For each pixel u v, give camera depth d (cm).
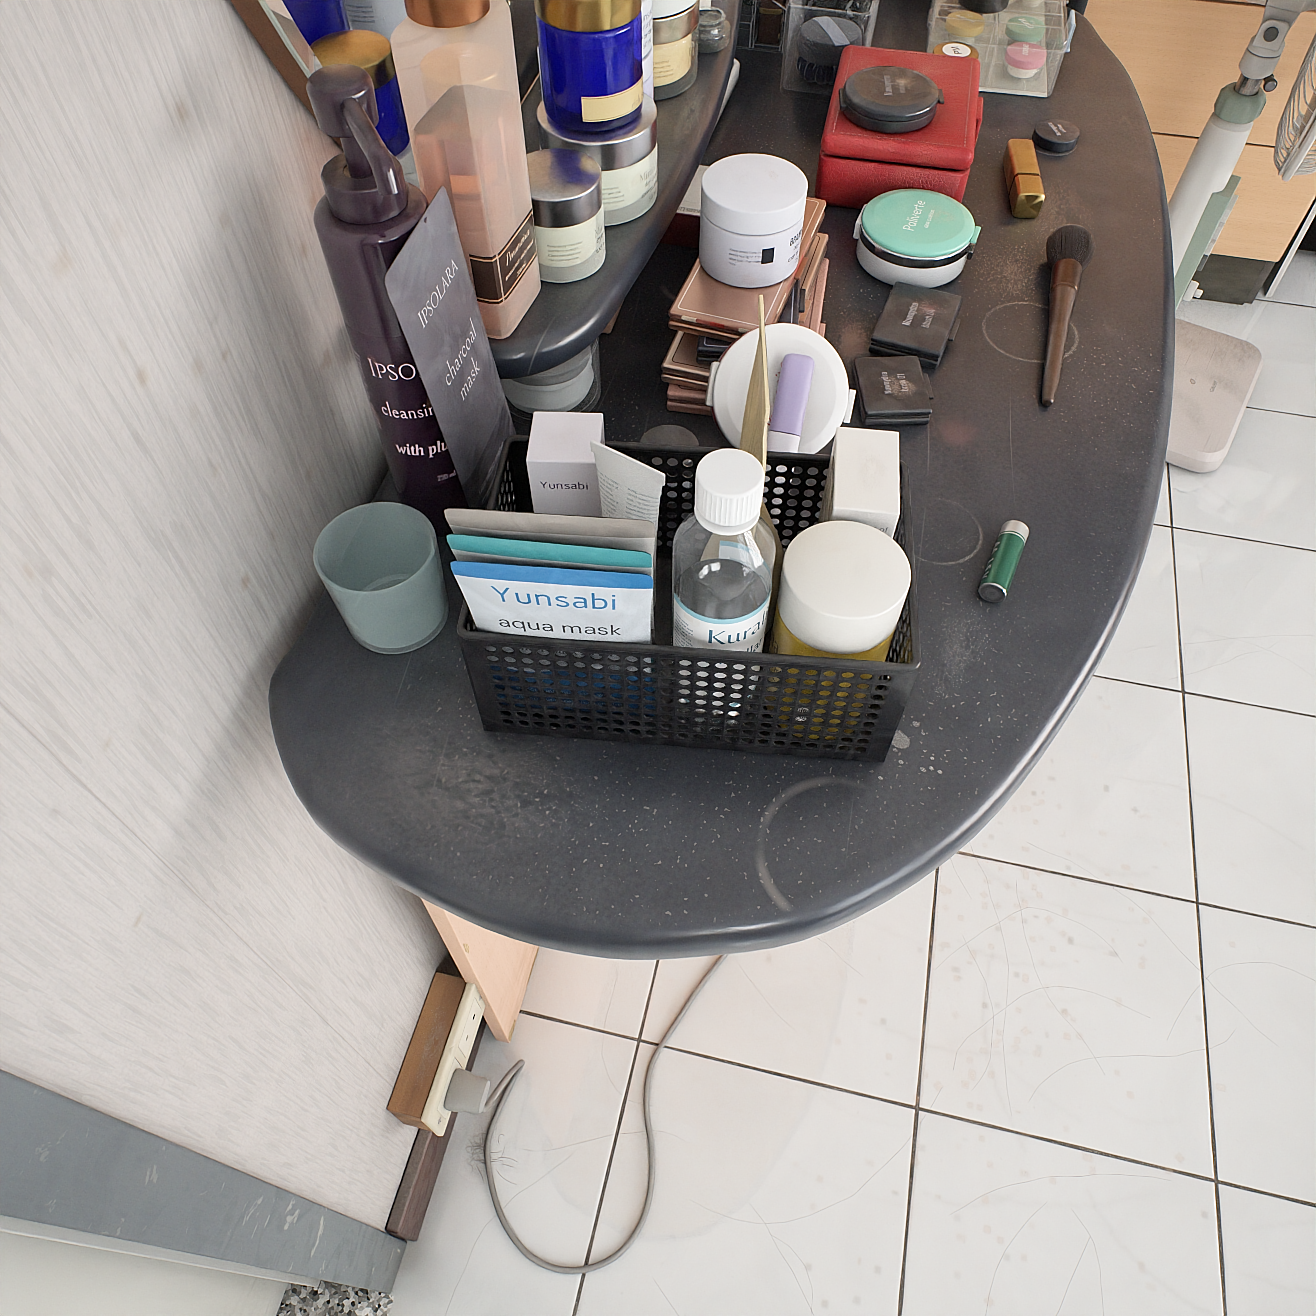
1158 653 138.6
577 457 44.6
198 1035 53.0
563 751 48.1
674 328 59.2
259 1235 64.0
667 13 61.0
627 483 42.5
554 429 45.6
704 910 43.7
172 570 43.3
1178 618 142.0
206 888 51.0
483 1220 100.3
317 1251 74.9
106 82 34.6
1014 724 48.9
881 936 116.4
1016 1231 99.7
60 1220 43.3
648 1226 100.0
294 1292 96.5
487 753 48.0
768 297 59.0
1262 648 139.1
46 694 37.4
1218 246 172.5
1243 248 171.8
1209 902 118.7
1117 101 81.7
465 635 41.9
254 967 57.7
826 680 42.3
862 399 60.4
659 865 44.8
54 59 32.3
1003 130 79.3
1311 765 128.9
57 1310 60.5
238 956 55.6
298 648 51.5
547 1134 104.7
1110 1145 104.1
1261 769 128.6
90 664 39.4
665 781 47.2
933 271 66.6
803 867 44.8
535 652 42.5
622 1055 109.1
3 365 32.7
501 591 39.2
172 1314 74.7
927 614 52.6
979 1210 100.7
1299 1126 105.1
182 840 48.0
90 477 37.5
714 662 41.9
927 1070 108.2
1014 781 47.8
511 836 45.6
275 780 55.9
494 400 50.2
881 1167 102.9
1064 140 76.9
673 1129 104.9
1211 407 159.6
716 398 55.2
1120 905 118.5
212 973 53.2
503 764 47.7
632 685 44.0
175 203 39.2
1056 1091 107.0
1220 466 158.7
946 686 50.1
